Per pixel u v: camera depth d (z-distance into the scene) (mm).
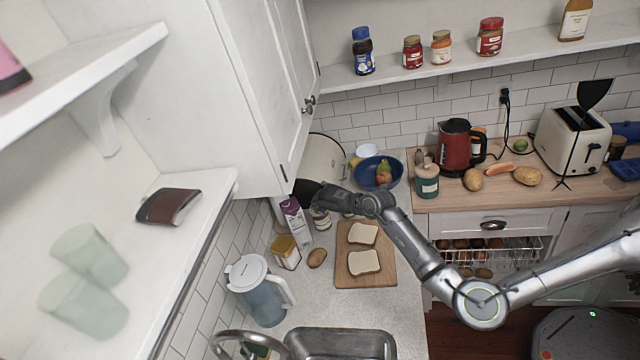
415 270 773
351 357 1129
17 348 497
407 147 1675
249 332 729
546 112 1315
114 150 661
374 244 1235
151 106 687
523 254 1757
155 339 483
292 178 821
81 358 469
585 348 1395
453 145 1349
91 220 631
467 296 673
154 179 801
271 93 748
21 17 539
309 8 1310
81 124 614
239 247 1167
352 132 1663
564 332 1458
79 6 566
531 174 1252
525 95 1407
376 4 1265
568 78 1335
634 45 1219
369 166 1577
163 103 677
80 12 573
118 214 692
